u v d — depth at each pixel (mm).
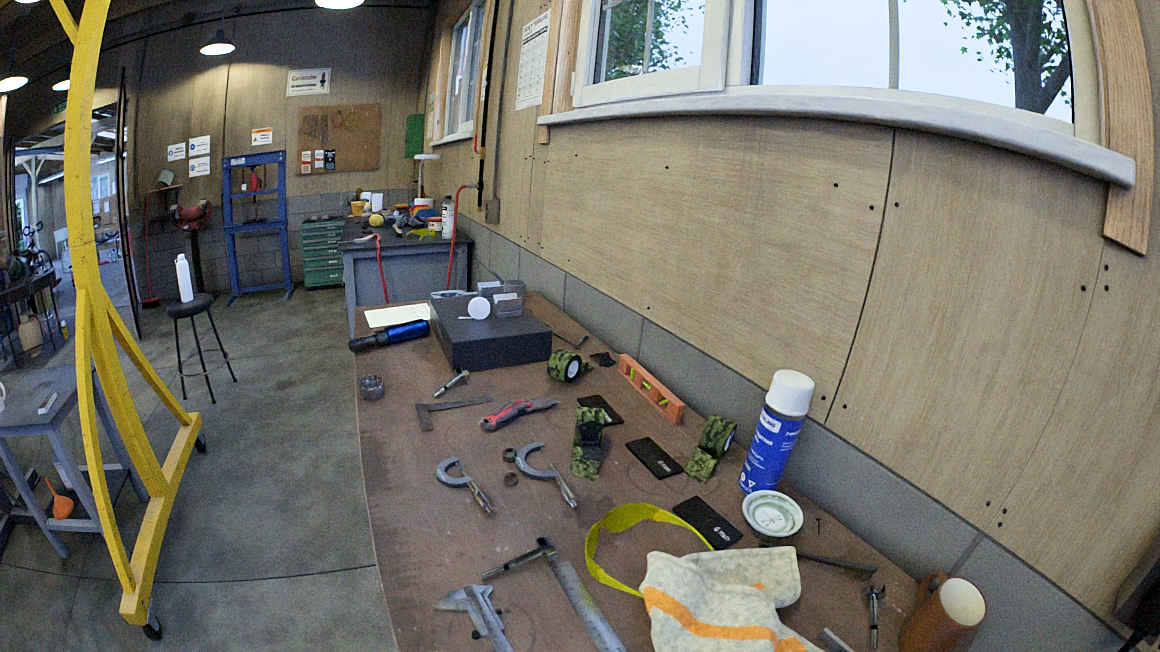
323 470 1660
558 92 1236
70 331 2183
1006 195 293
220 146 3143
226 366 2319
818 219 550
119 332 886
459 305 1066
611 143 996
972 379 362
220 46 2463
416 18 3656
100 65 1730
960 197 350
